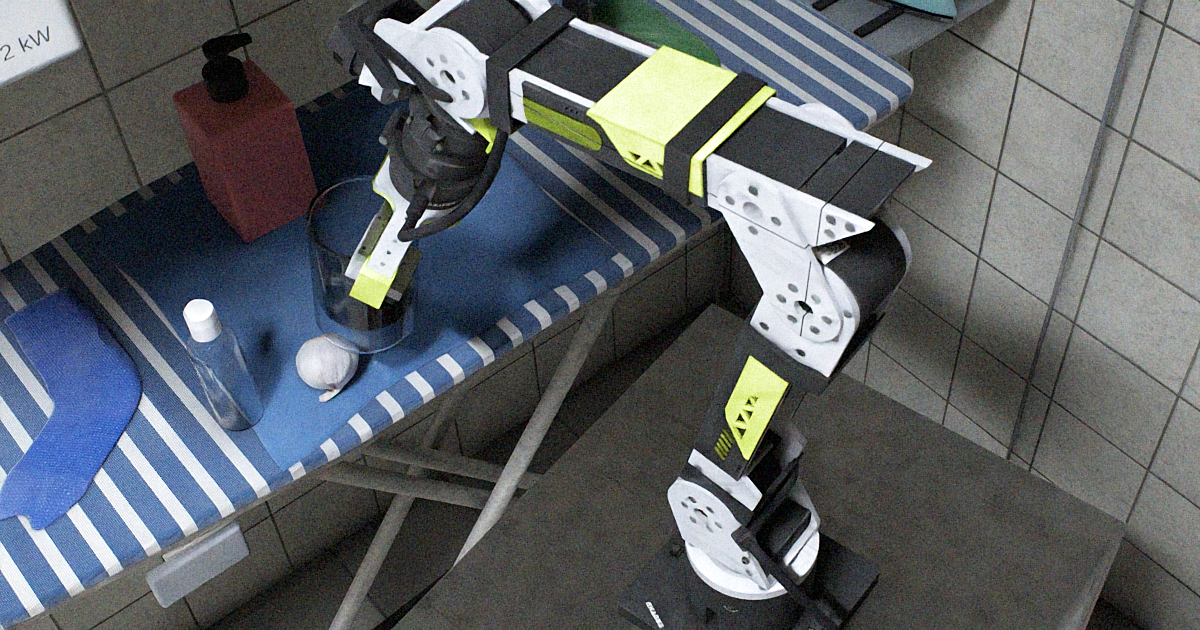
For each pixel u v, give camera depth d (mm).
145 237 1306
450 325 1222
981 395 2001
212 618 2044
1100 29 1498
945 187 1829
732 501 957
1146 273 1628
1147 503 1839
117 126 1462
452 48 817
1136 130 1530
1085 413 1843
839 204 718
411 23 874
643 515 1149
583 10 1351
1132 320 1686
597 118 774
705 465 952
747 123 766
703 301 2412
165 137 1508
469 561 1128
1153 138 1518
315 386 1159
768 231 746
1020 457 2005
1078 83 1560
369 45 856
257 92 1229
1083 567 1102
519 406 2236
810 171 737
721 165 743
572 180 1334
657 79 791
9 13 730
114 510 1113
